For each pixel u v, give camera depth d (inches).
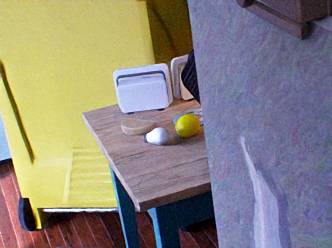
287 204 37.54
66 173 139.86
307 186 34.64
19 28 129.86
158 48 128.49
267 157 38.56
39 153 140.13
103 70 130.14
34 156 140.64
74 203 143.91
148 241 141.14
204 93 46.01
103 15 125.75
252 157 40.69
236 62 39.43
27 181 142.40
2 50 132.36
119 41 127.20
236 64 39.50
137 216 149.62
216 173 47.76
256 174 40.76
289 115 34.59
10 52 132.22
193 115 105.29
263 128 38.09
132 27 125.64
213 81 43.80
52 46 130.09
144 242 141.01
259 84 37.14
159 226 95.74
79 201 140.32
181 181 94.67
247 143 40.90
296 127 34.17
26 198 145.88
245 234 45.19
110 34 126.98
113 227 147.10
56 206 145.05
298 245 37.50
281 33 33.20
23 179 142.39
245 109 39.89
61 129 136.94
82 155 137.68
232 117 42.19
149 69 113.78
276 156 37.35
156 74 114.19
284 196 37.66
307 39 30.93
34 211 146.62
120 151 104.42
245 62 38.20
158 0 126.52
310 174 33.98
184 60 115.79
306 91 32.24
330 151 31.47
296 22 30.26
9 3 128.21
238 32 38.10
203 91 46.10
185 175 95.93
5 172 174.35
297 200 36.18
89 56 129.51
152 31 125.46
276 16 31.66
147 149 103.91
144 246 139.82
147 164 99.94
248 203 43.24
